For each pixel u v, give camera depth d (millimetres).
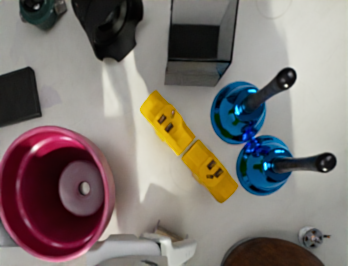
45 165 324
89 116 360
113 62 344
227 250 358
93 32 279
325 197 327
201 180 300
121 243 187
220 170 283
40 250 275
